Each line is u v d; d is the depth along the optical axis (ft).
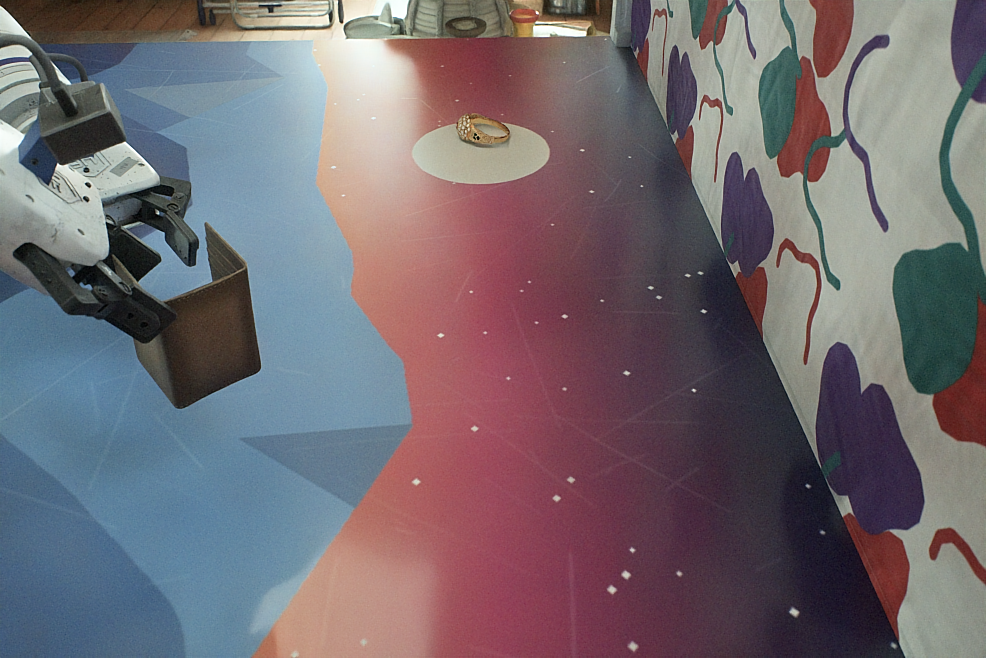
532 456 2.287
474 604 1.925
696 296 2.865
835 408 2.145
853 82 2.009
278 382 2.532
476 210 3.332
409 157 3.700
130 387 2.519
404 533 2.085
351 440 2.339
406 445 2.323
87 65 4.597
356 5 14.314
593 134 3.871
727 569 1.996
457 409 2.434
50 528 2.105
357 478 2.229
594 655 1.824
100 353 2.646
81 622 1.895
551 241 3.148
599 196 3.415
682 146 3.649
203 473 2.246
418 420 2.400
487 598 1.938
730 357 2.610
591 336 2.697
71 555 2.040
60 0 14.638
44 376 2.561
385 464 2.267
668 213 3.304
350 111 4.092
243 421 2.401
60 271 1.615
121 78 4.446
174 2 14.511
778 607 1.914
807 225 2.302
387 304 2.841
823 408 2.219
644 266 3.012
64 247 1.619
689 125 3.525
